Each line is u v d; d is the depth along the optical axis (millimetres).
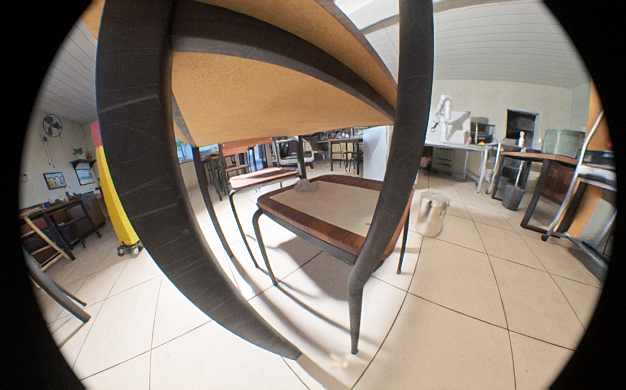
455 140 2019
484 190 1379
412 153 61
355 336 185
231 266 632
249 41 58
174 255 54
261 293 493
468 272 386
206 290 72
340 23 66
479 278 326
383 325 324
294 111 298
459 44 731
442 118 1426
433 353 172
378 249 96
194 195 2250
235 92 136
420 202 776
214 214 596
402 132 60
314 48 102
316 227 216
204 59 56
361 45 98
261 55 76
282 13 51
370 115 356
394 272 548
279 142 1220
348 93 194
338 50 111
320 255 734
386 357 215
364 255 107
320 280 571
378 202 90
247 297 462
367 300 441
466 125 1695
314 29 75
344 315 393
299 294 500
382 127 1317
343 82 152
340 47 105
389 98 273
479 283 306
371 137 1582
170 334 193
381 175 1542
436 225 674
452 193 1396
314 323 370
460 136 1894
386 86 207
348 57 126
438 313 289
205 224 1087
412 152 60
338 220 231
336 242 188
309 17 58
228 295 87
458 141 1971
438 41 893
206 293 72
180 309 309
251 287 518
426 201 698
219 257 689
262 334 124
